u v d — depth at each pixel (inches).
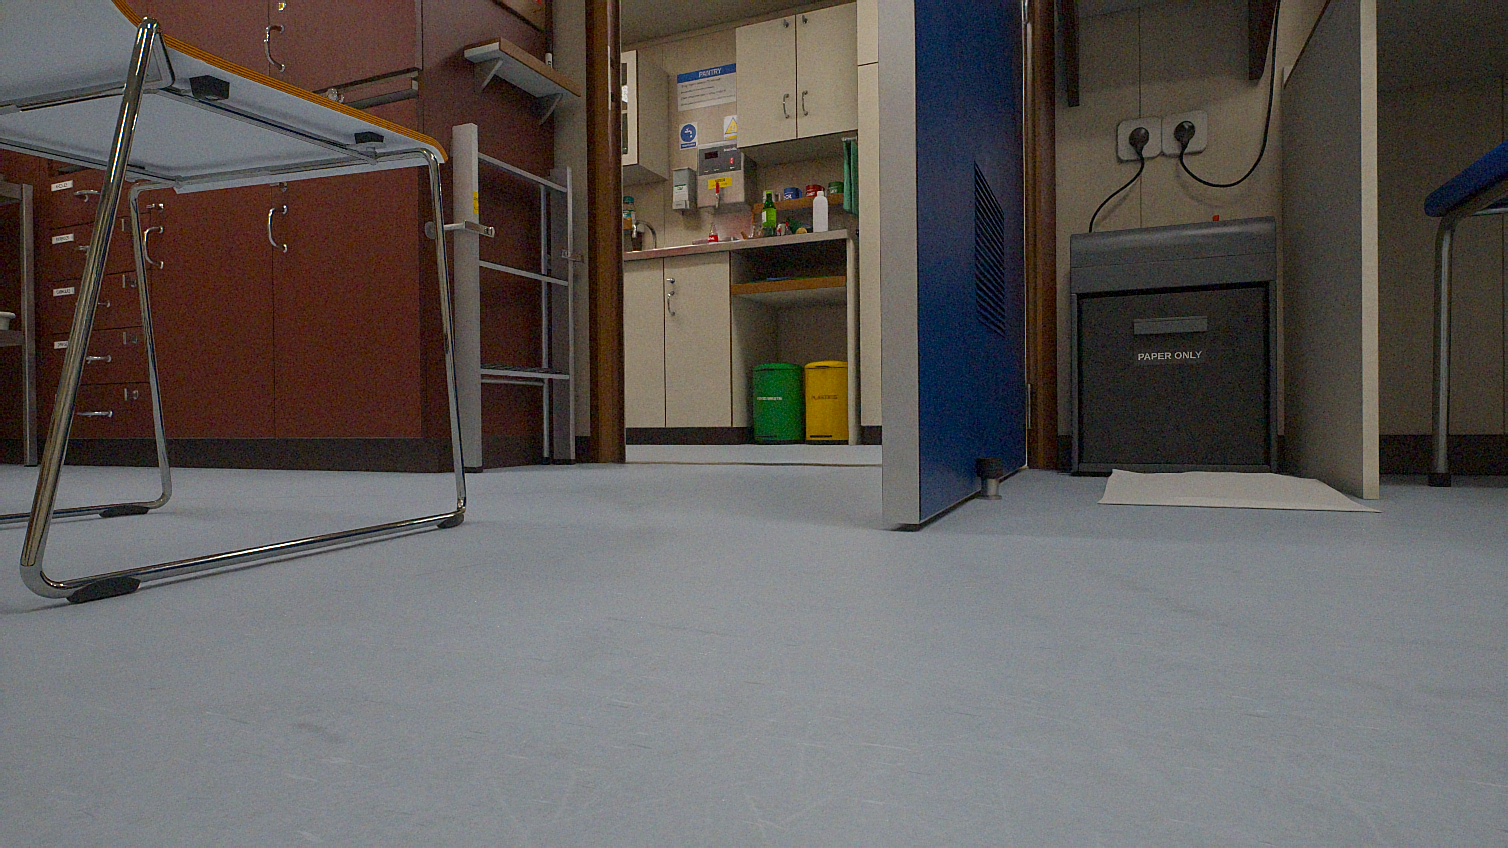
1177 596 21.10
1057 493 49.40
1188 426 59.61
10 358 100.03
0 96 29.98
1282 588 21.92
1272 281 57.43
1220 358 58.75
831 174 162.45
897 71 33.37
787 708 13.25
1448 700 13.29
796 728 12.39
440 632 18.27
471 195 74.33
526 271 81.41
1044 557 27.12
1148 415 60.64
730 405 146.85
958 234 41.81
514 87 85.68
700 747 11.71
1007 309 60.75
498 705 13.53
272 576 25.20
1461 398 60.63
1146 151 68.31
